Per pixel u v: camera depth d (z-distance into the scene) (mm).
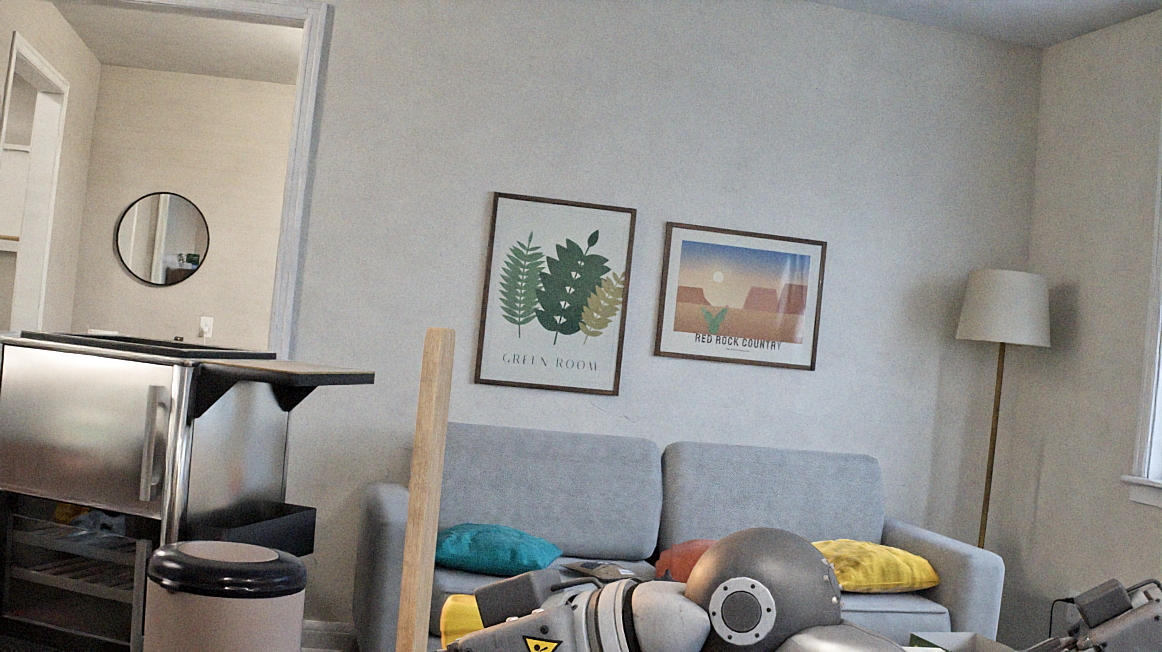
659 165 4367
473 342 4233
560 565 3725
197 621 2182
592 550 3983
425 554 1205
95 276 6959
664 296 4358
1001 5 4214
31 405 3003
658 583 600
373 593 3316
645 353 4364
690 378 4401
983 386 4657
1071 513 4246
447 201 4208
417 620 1174
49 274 6187
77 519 2962
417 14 4176
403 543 3313
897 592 3887
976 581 3690
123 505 2932
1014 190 4678
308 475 4117
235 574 2199
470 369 4232
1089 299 4276
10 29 4798
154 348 2977
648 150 4358
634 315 4354
